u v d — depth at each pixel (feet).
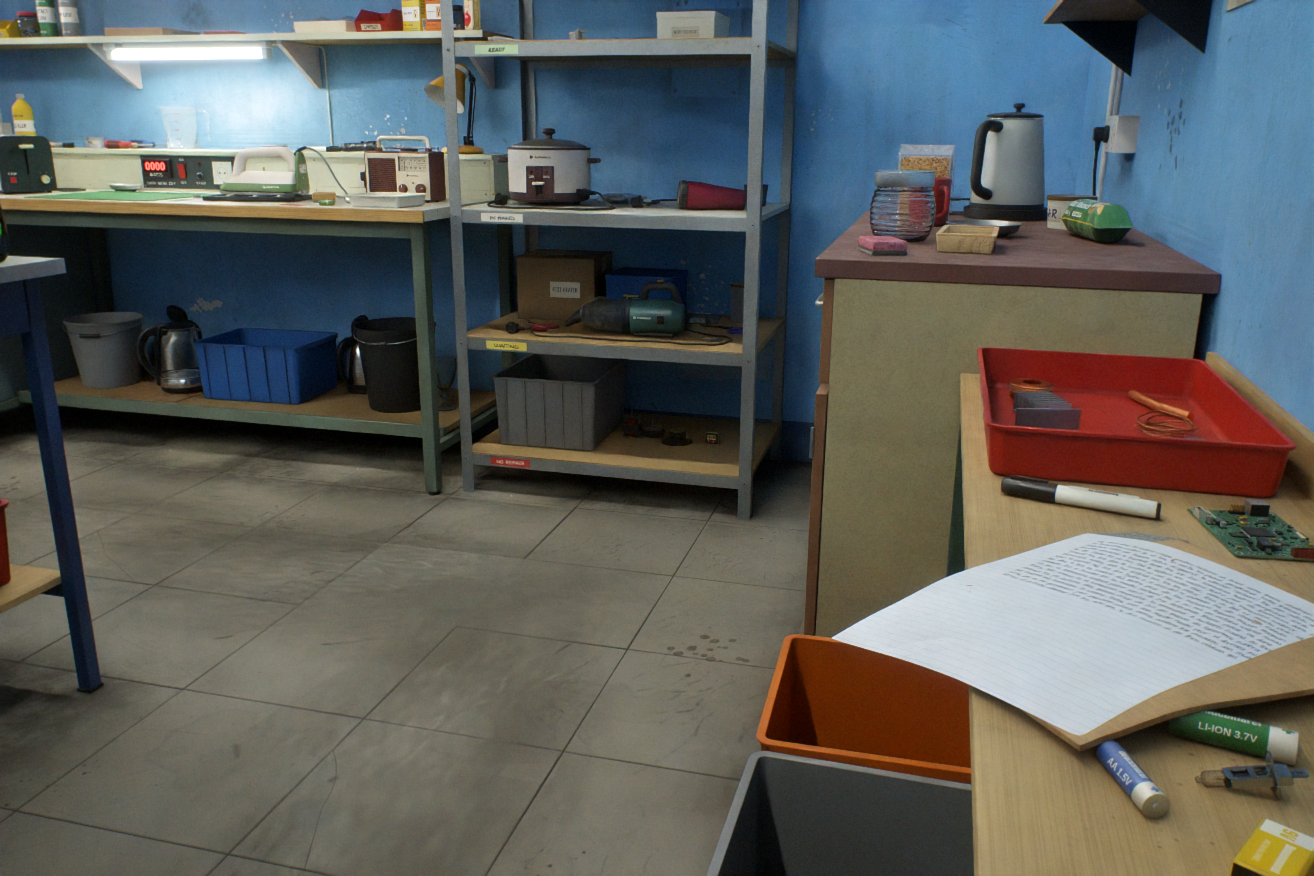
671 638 7.607
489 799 5.764
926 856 4.211
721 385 11.704
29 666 7.147
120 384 12.411
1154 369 4.434
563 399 10.445
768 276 11.241
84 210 10.541
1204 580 2.491
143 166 12.053
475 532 9.570
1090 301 4.827
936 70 10.272
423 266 9.866
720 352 9.580
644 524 9.804
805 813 4.315
